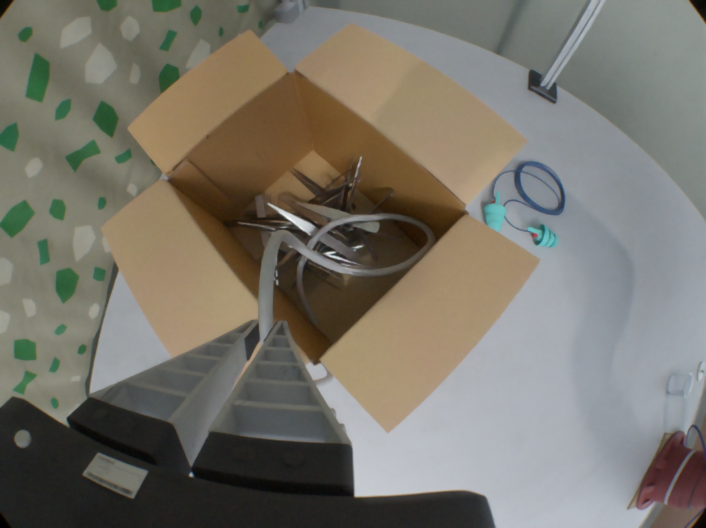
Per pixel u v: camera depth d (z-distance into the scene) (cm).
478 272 19.0
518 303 35.9
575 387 33.3
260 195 37.9
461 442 33.0
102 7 14.7
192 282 19.9
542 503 29.7
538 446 32.0
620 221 37.5
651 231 36.9
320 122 30.3
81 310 32.2
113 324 37.0
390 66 22.2
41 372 24.0
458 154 21.0
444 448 32.9
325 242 34.3
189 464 5.9
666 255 35.9
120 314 37.3
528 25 50.3
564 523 28.0
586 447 31.1
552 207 38.2
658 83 35.3
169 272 19.8
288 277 37.2
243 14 38.8
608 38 37.0
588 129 40.9
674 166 53.1
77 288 31.0
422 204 27.1
